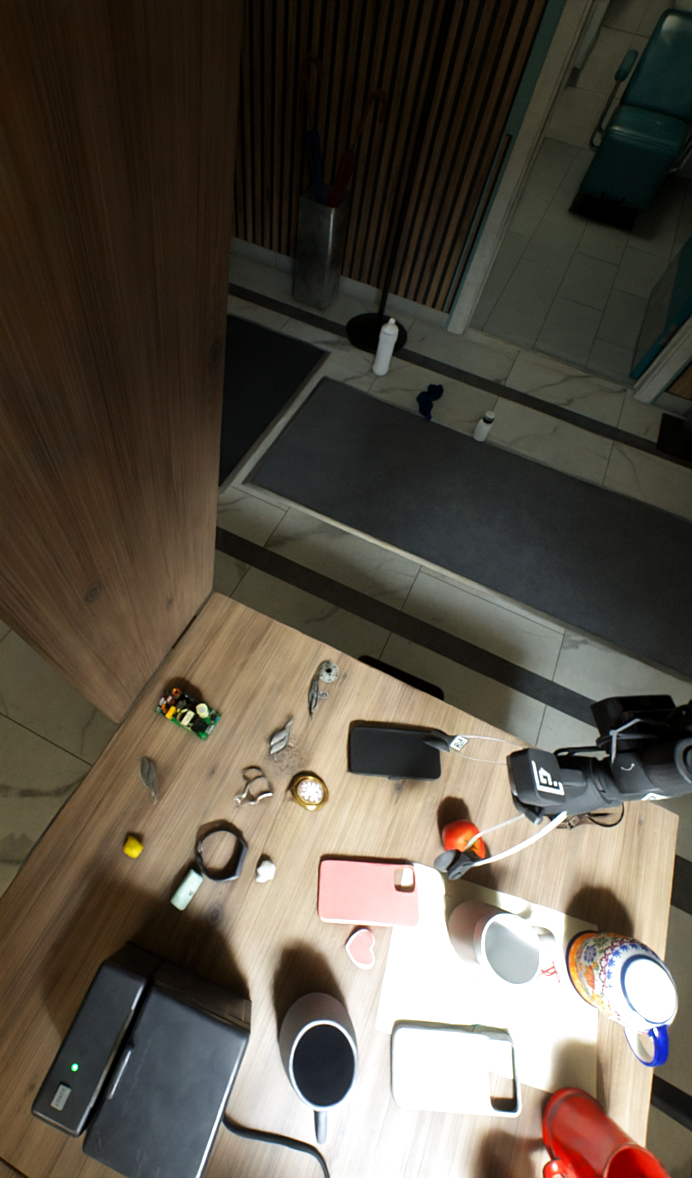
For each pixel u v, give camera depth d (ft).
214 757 2.450
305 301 8.345
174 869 2.209
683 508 6.830
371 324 8.102
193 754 2.449
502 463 6.957
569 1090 1.928
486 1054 1.946
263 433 6.859
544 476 6.902
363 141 6.792
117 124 0.681
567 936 2.203
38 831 4.367
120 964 1.746
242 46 6.559
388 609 5.708
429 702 2.672
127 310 0.903
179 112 0.773
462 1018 2.036
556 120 12.262
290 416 7.088
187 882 2.123
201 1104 1.539
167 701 2.511
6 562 0.960
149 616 2.013
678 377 7.381
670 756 1.274
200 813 2.325
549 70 5.496
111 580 1.471
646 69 9.723
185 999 1.697
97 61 0.609
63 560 1.155
